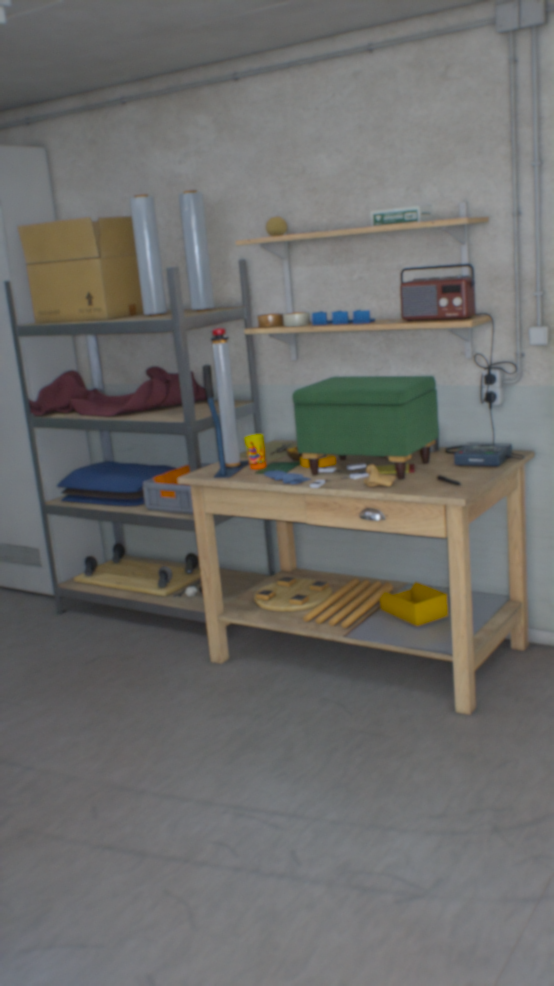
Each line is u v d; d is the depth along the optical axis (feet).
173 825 9.277
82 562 16.227
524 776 9.551
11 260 14.512
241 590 14.146
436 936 7.501
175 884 8.407
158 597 14.175
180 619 14.472
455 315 11.375
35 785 10.220
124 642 13.802
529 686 11.386
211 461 14.776
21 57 11.451
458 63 11.128
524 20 10.481
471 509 10.549
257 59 12.530
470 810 9.078
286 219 12.925
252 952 7.513
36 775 10.419
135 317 13.352
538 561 12.230
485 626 11.539
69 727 11.427
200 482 11.972
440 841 8.660
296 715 11.209
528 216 11.151
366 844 8.715
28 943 7.843
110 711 11.736
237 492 11.877
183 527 13.236
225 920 7.898
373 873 8.310
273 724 11.049
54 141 14.805
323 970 7.260
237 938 7.680
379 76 11.688
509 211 11.257
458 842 8.622
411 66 11.439
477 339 11.891
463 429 12.316
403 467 10.991
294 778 9.896
